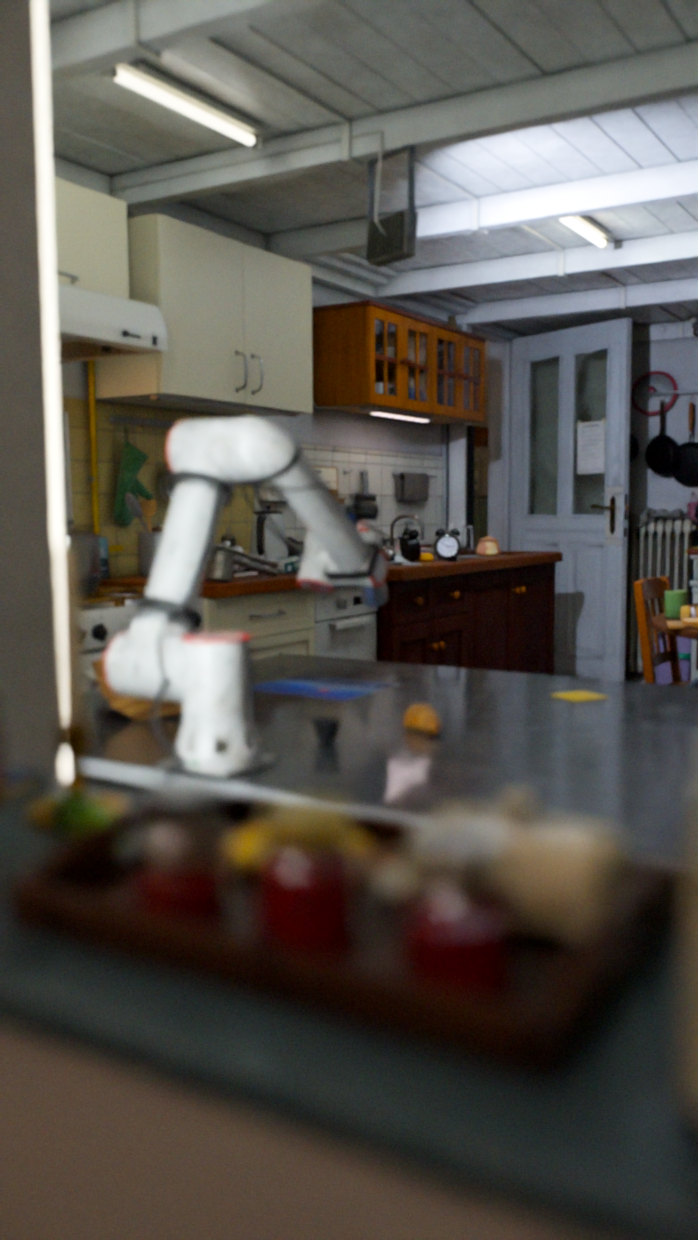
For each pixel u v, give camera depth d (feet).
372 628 13.321
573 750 6.198
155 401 11.948
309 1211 1.790
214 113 9.432
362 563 7.028
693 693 8.087
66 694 3.235
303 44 8.253
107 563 11.457
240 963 2.069
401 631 13.518
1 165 4.062
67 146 10.486
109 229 10.319
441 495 19.064
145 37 7.391
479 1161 1.561
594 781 5.489
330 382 15.184
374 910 2.459
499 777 5.583
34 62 4.173
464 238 14.162
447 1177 1.593
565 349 20.332
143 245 11.043
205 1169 1.908
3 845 3.019
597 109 8.733
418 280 15.946
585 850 2.287
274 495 14.388
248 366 12.326
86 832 2.575
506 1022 1.774
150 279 11.034
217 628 10.653
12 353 4.150
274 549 13.493
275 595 11.445
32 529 4.280
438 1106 1.684
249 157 10.465
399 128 9.584
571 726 6.884
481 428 22.813
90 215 10.097
